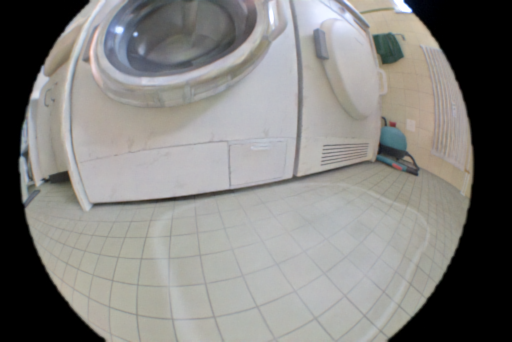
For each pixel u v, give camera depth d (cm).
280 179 38.1
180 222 24.0
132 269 11.8
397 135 55.3
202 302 10.3
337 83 31.6
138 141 23.1
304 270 14.5
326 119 37.6
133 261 13.2
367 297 6.9
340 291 9.8
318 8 23.0
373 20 36.4
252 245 19.8
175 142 26.1
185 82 19.2
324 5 22.6
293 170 41.6
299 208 28.5
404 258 8.6
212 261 16.6
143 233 19.5
